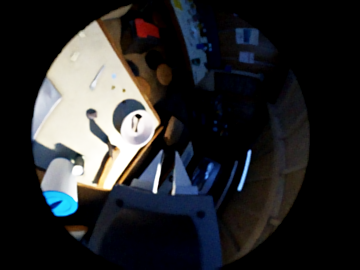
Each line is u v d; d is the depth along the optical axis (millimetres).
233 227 674
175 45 1018
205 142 3339
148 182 76
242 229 471
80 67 129
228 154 3033
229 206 1375
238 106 1682
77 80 147
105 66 213
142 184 73
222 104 2009
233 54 796
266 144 1034
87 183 292
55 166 103
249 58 646
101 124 317
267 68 519
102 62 192
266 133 1119
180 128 1564
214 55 1029
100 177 339
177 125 1443
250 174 1294
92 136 292
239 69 969
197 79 903
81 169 199
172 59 1226
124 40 419
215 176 2769
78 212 513
